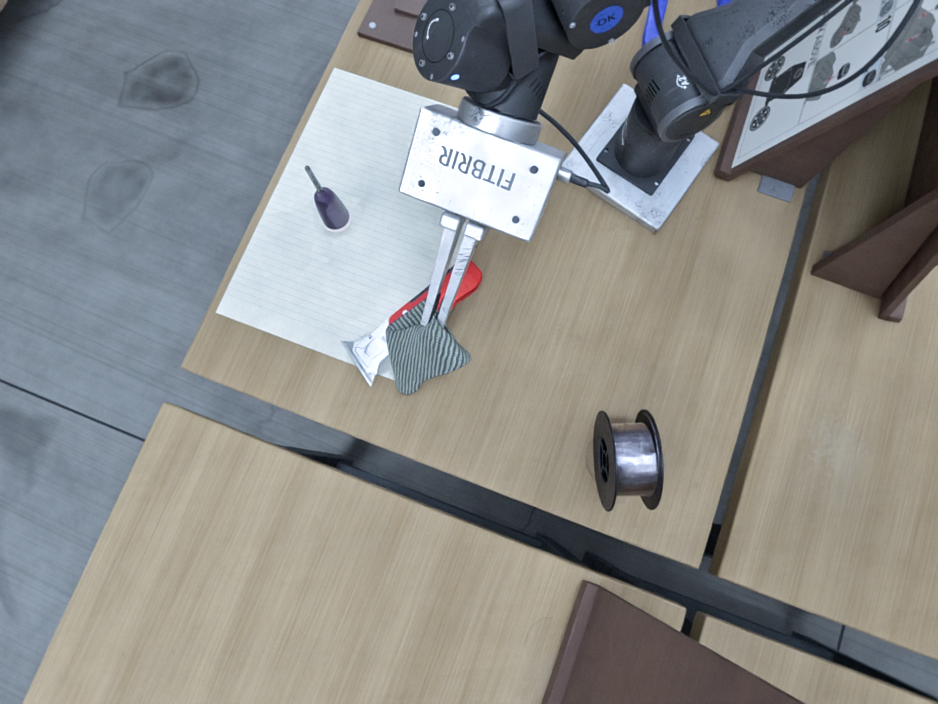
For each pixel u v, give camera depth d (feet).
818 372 2.156
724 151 2.274
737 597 4.461
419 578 2.017
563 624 1.985
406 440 2.113
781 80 2.183
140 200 5.145
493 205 1.600
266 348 2.183
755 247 2.255
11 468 4.679
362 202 2.296
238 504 2.069
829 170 2.330
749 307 2.207
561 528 4.571
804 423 2.118
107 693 1.945
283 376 2.161
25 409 4.775
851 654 4.373
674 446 2.104
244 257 2.253
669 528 2.047
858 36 1.862
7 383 4.820
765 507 2.059
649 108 1.957
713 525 2.444
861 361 2.163
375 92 2.395
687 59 1.779
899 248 1.876
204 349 2.183
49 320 4.928
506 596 2.004
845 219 2.278
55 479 4.660
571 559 3.138
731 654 1.963
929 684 4.325
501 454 2.101
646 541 2.038
